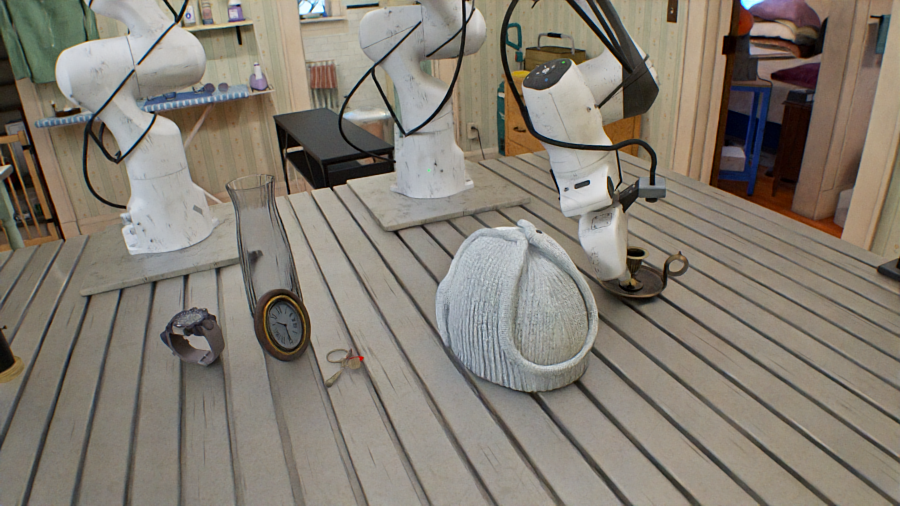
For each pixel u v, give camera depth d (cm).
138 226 99.2
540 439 56.5
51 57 271.8
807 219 317.7
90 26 272.0
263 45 331.1
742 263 87.9
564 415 59.5
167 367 70.7
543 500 49.6
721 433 55.2
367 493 51.4
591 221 74.3
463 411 61.1
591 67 75.0
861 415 55.3
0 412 62.9
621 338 71.6
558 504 50.5
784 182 376.8
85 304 87.4
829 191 309.2
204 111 317.1
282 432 61.0
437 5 99.0
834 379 61.4
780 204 340.5
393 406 62.4
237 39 324.2
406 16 104.0
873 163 180.4
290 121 276.9
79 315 83.9
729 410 58.1
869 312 72.6
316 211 118.9
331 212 117.9
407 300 83.4
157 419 61.6
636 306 78.3
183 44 91.7
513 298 61.0
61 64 83.5
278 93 346.1
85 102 87.3
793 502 46.6
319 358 71.3
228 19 317.8
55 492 51.7
